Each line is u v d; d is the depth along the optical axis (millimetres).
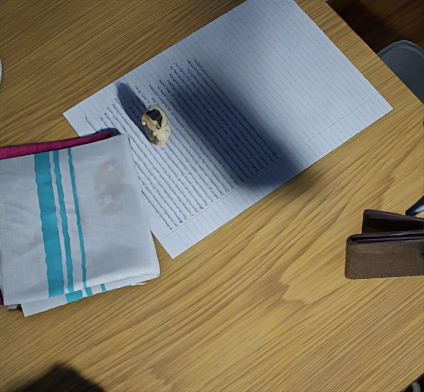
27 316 950
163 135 993
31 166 1003
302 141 1023
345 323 945
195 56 1066
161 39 1075
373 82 1052
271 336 941
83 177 995
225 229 985
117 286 947
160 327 945
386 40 1946
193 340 940
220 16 1086
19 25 1085
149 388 921
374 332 941
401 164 1012
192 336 941
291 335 941
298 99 1043
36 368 929
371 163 1013
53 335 942
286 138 1025
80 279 944
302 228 985
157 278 965
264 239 981
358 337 939
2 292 947
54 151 1014
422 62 1644
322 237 981
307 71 1057
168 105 1041
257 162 1014
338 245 977
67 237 969
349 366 928
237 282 963
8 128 1033
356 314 948
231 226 986
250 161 1014
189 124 1032
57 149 1018
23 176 996
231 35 1076
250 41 1073
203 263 971
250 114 1036
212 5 1093
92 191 989
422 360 929
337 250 975
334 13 1088
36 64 1064
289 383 922
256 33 1077
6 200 985
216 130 1029
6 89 1052
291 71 1057
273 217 990
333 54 1066
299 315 949
